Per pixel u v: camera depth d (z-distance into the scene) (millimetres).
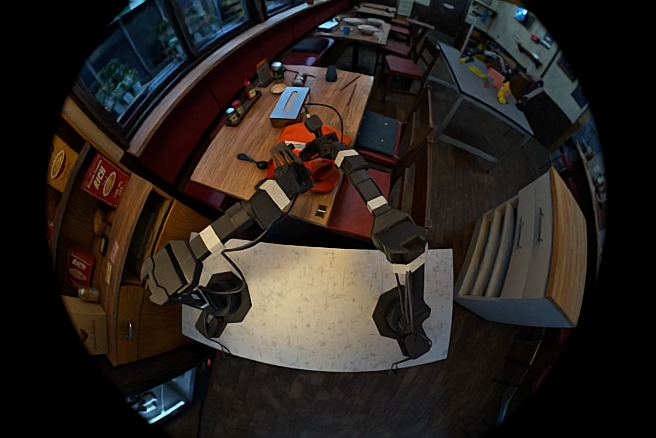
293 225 1373
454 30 2594
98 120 328
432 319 554
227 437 574
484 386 719
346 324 567
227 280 614
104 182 385
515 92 1602
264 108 881
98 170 342
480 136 1733
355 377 947
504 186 1479
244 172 736
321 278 630
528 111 1600
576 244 330
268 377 941
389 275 627
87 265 318
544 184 566
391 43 1754
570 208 406
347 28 1382
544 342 580
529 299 409
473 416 555
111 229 436
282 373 961
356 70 2016
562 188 451
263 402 837
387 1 2596
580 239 332
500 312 719
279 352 525
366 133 1087
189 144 999
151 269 229
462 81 987
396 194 1452
